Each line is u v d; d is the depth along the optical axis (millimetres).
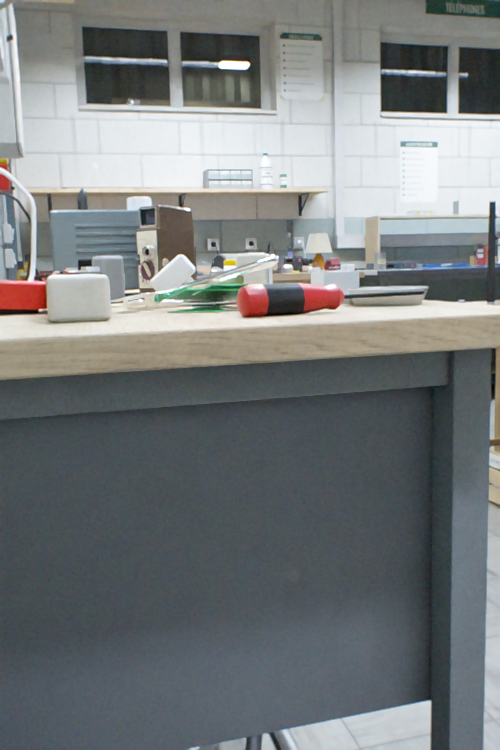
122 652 673
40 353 526
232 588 693
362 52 4976
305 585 713
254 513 688
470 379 679
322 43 4895
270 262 809
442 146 5227
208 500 674
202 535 678
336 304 686
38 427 625
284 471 690
